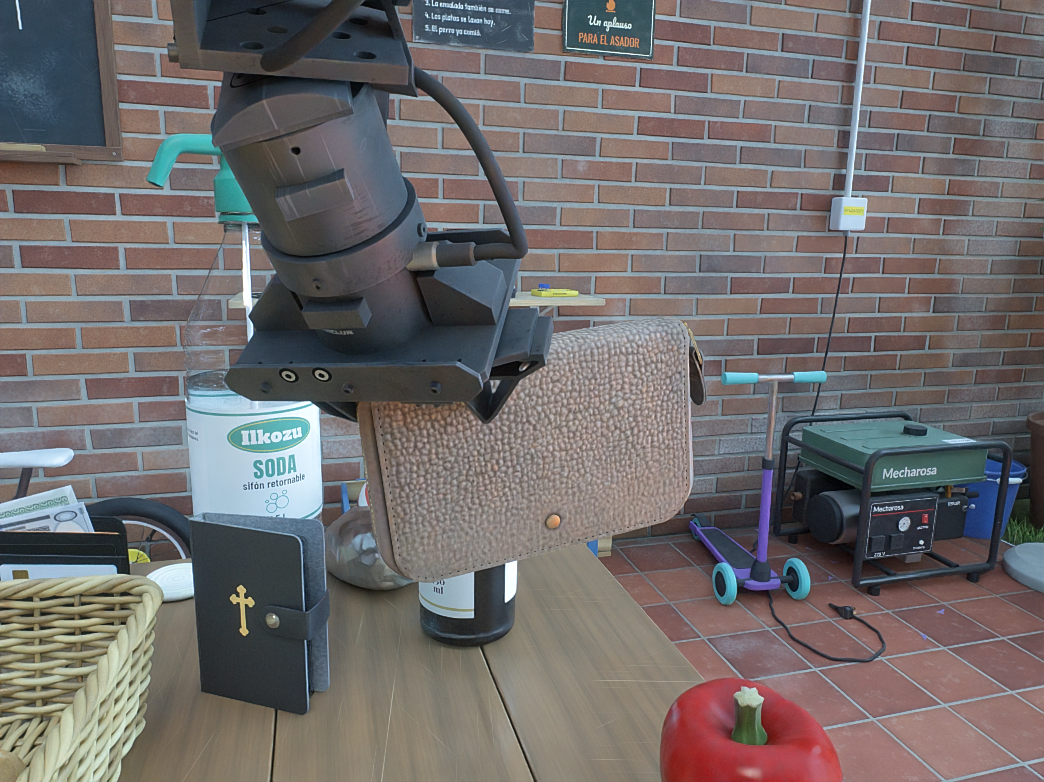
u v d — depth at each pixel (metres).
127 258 1.999
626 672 0.512
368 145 0.253
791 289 2.597
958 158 2.680
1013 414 2.990
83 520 0.531
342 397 0.301
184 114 1.970
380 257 0.272
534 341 0.315
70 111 1.886
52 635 0.441
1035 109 2.730
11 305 1.945
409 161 2.152
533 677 0.504
